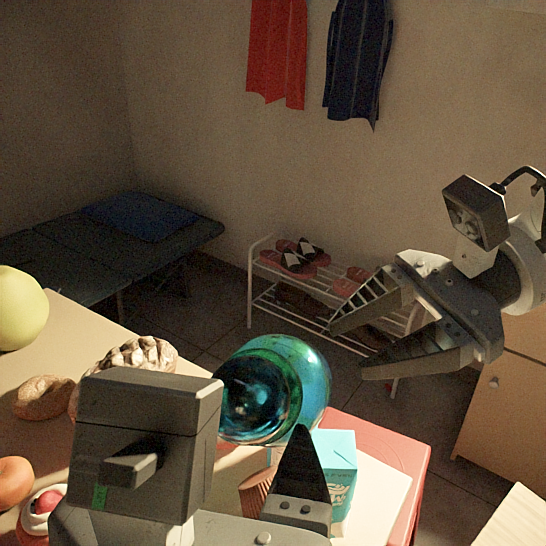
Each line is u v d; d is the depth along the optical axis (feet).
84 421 0.500
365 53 4.854
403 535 3.012
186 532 0.564
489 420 4.610
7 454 2.163
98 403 0.500
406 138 5.261
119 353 2.304
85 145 6.893
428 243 5.655
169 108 6.872
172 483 0.484
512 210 4.999
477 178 5.046
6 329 2.524
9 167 6.066
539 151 4.635
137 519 0.498
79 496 0.496
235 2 5.637
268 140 6.218
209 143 6.759
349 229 6.148
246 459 2.266
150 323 6.547
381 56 4.876
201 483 0.517
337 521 1.869
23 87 5.894
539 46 4.281
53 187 6.678
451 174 5.171
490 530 2.560
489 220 1.068
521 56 4.383
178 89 6.638
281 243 6.428
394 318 6.371
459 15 4.502
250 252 6.038
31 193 6.430
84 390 0.502
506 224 1.104
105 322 2.995
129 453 0.460
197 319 6.723
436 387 6.059
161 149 7.306
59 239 6.271
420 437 5.361
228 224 7.238
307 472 0.800
